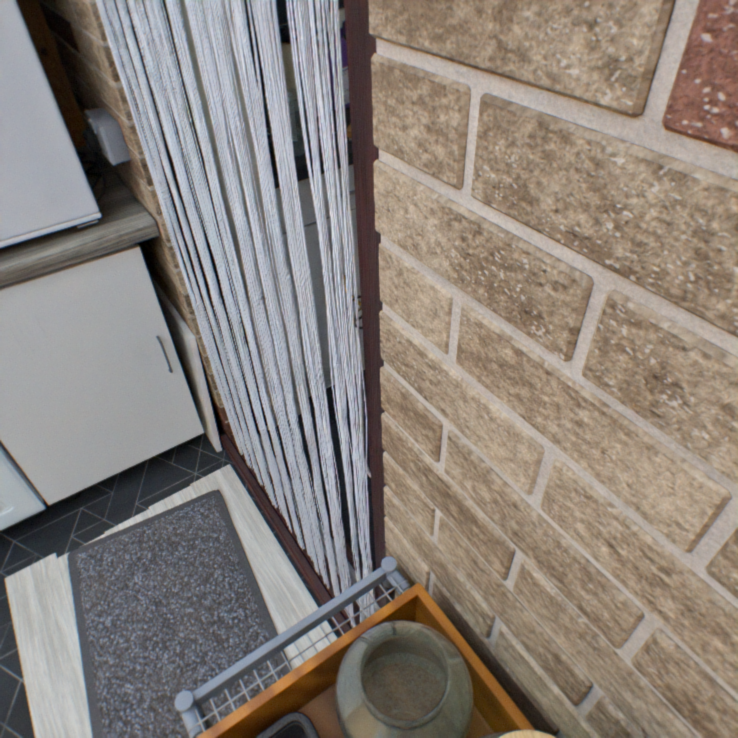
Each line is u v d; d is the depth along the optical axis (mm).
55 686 1445
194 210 1043
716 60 220
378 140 440
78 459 1710
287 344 1881
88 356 1535
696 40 223
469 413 497
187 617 1558
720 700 372
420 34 351
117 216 1434
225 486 1889
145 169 1303
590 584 445
